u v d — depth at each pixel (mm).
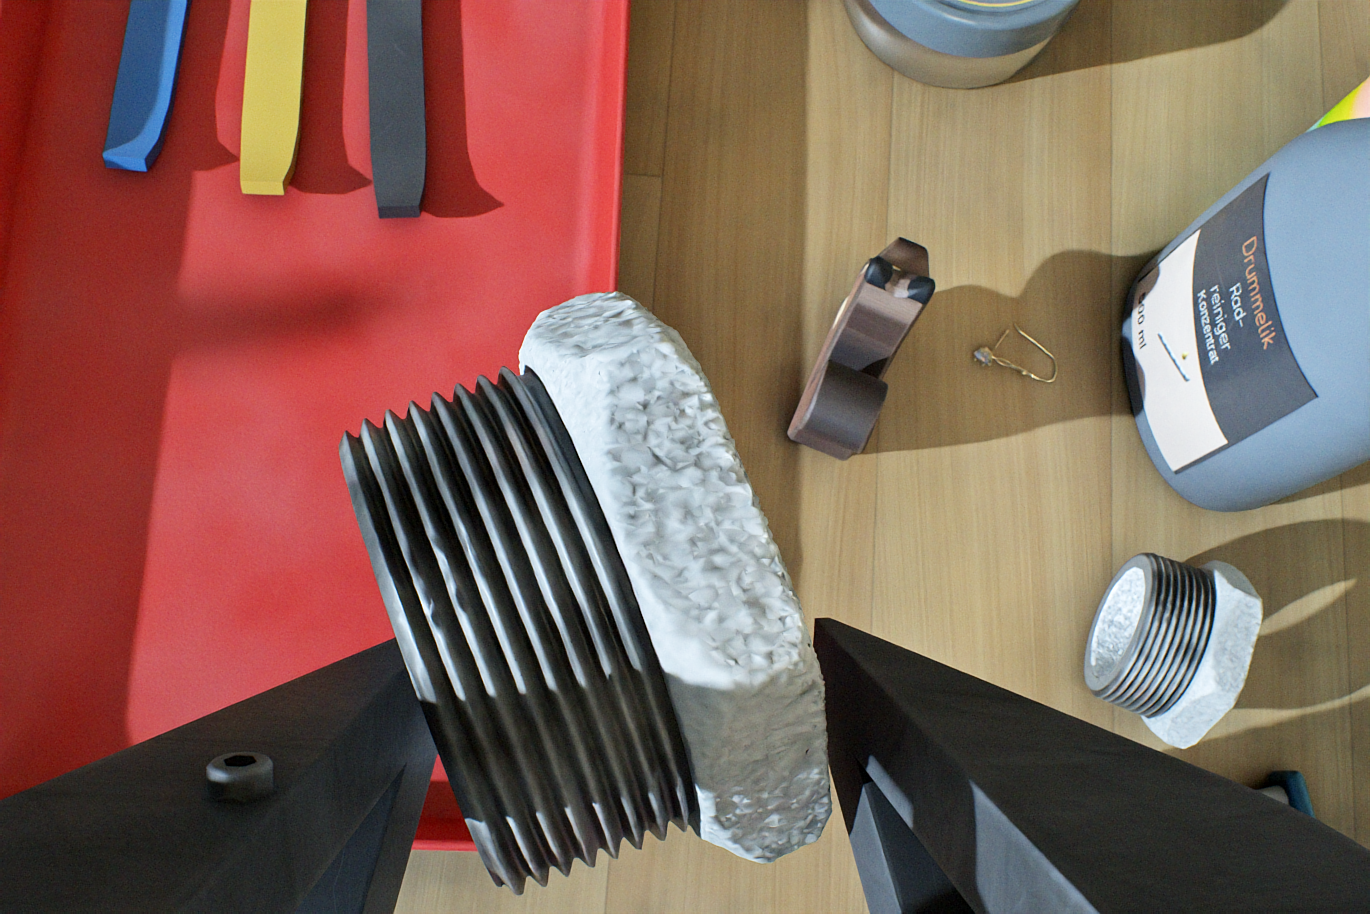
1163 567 408
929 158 480
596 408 113
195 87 462
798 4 489
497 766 111
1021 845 88
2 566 421
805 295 465
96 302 442
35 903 77
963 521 451
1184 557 454
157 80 455
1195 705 398
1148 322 443
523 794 114
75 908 76
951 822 102
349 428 439
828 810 127
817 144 478
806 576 443
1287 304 364
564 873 123
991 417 460
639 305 130
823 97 482
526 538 111
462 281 453
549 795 115
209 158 456
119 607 421
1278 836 86
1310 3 506
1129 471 459
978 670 440
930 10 446
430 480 116
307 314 447
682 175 471
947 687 118
